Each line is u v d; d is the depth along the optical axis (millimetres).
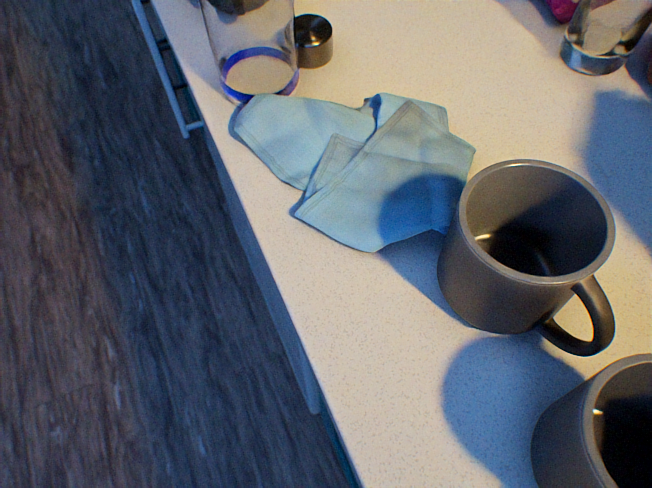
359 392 363
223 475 1186
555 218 371
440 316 390
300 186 443
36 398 1278
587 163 458
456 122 483
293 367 1189
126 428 1239
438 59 524
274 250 419
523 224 397
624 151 463
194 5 569
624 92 497
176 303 1393
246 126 463
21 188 1584
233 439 1222
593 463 255
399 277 406
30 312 1387
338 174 443
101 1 2002
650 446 338
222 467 1194
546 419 321
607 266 409
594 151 464
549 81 506
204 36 545
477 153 465
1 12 1967
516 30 542
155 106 1744
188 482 1180
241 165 462
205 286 1416
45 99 1760
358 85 509
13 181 1597
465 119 485
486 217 396
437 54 528
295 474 1184
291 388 1277
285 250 419
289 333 904
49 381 1297
